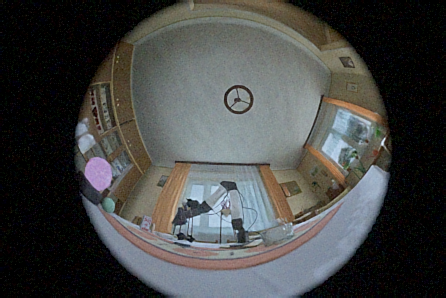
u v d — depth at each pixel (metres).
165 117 1.564
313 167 2.104
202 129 1.888
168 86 1.172
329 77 0.886
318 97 1.438
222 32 0.606
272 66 1.128
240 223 0.340
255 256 0.094
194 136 1.965
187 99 1.442
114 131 0.535
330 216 0.105
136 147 1.188
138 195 1.179
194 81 1.245
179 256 0.069
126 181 0.813
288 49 0.780
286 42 0.657
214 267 0.054
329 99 1.167
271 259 0.061
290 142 2.334
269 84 1.388
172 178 1.836
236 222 0.345
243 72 1.236
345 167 0.916
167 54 0.695
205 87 1.359
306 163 2.455
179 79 1.147
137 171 1.194
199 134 1.952
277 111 1.762
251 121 1.886
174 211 1.152
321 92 1.323
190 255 0.093
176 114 1.583
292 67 1.072
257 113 1.780
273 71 1.199
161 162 2.331
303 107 1.675
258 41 0.760
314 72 1.005
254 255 0.102
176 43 0.580
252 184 2.372
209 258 0.095
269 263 0.052
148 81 0.928
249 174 2.538
